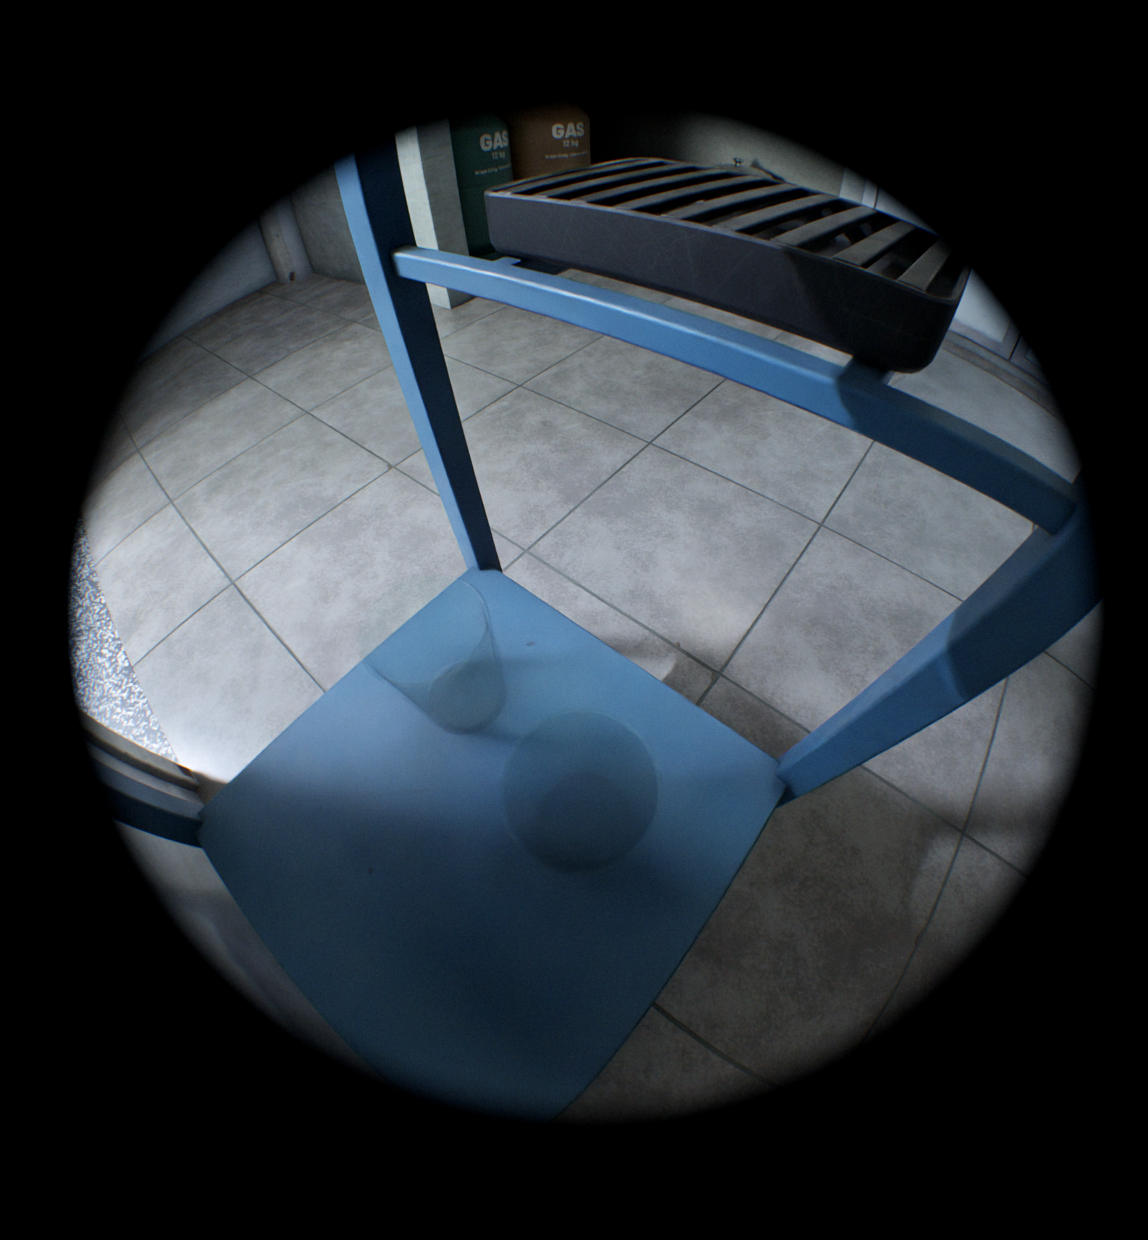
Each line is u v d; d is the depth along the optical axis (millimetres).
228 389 908
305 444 766
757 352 119
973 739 452
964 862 384
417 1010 211
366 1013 209
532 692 313
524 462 715
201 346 1077
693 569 589
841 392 111
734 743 291
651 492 671
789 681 499
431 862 254
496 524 641
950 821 407
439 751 291
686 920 236
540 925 236
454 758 289
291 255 1231
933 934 351
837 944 357
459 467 293
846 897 378
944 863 386
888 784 433
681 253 124
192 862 328
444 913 239
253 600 576
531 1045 203
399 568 600
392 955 226
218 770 450
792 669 507
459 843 260
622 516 645
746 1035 322
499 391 834
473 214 1037
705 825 264
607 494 671
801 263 106
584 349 918
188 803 265
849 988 335
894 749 452
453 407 263
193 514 678
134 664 523
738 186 159
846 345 114
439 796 276
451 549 616
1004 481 97
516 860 255
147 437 830
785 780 273
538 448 734
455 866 253
